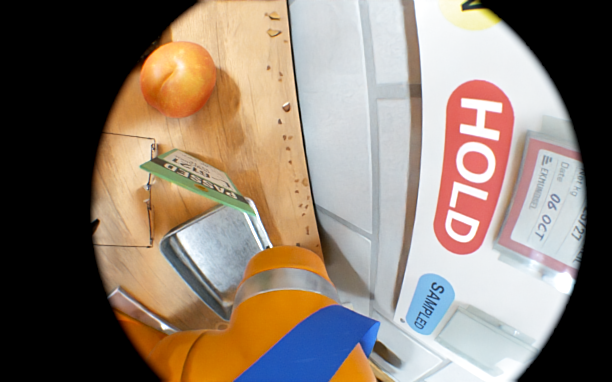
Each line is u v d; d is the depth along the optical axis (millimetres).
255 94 214
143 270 170
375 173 231
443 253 170
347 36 163
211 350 51
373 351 514
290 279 99
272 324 68
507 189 101
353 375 51
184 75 103
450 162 133
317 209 396
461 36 78
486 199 118
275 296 85
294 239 347
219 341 58
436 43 94
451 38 84
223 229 246
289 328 67
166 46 83
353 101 206
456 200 141
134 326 145
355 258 351
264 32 178
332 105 236
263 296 85
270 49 196
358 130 221
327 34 180
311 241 378
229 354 52
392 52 139
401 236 235
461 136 117
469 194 129
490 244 125
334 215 351
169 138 160
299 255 148
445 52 93
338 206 327
